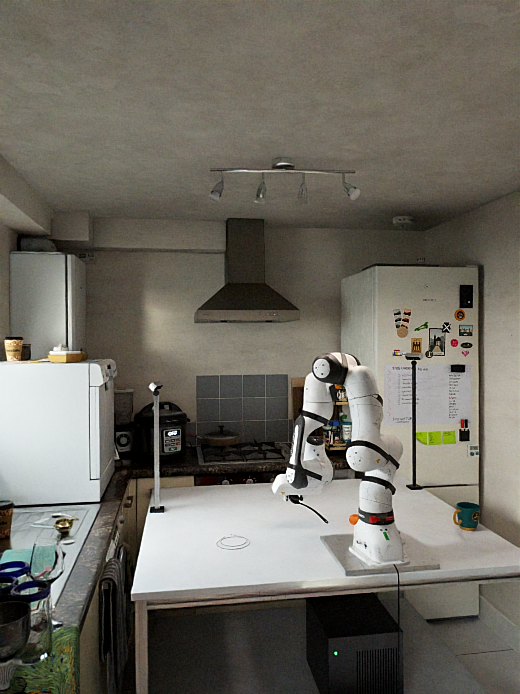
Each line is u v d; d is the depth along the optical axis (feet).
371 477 6.161
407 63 4.893
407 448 9.869
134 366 11.534
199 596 5.405
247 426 11.899
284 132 6.506
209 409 11.765
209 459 10.301
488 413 10.021
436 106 5.804
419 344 9.869
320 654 6.904
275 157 7.398
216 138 6.686
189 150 7.103
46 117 6.025
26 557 5.758
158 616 8.939
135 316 11.527
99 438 7.642
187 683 7.190
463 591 10.069
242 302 10.493
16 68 4.939
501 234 9.574
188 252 11.676
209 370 11.782
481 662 8.886
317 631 7.051
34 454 7.494
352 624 6.840
